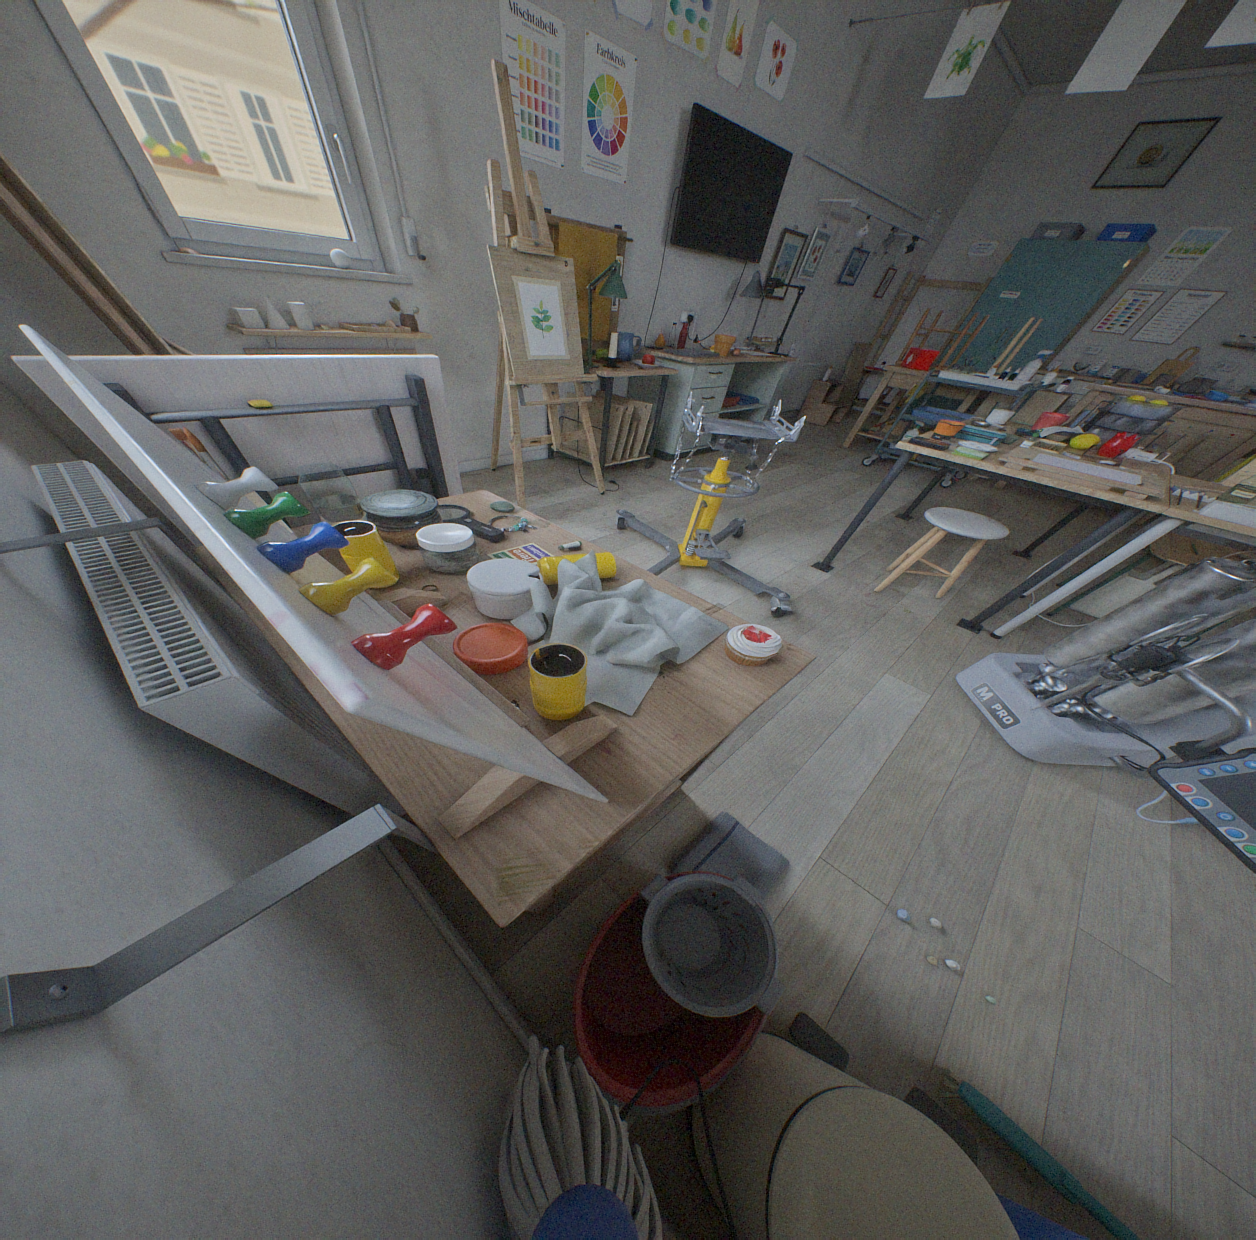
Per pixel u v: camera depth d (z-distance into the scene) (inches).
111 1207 5.53
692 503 101.44
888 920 35.08
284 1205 7.34
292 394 24.75
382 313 72.02
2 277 47.88
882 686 57.31
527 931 32.18
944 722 53.19
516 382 69.04
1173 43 111.71
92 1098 6.22
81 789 10.84
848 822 41.52
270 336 65.07
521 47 60.95
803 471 129.68
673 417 114.20
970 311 166.21
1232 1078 29.39
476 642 18.34
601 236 82.24
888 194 130.44
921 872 38.40
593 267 85.30
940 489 128.43
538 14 59.79
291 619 2.93
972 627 70.19
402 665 4.88
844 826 41.16
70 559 23.76
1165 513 48.00
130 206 49.91
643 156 80.82
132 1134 6.30
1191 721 44.43
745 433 54.48
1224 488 56.92
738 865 37.00
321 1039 11.28
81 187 47.17
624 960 31.24
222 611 26.77
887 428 154.02
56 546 23.43
